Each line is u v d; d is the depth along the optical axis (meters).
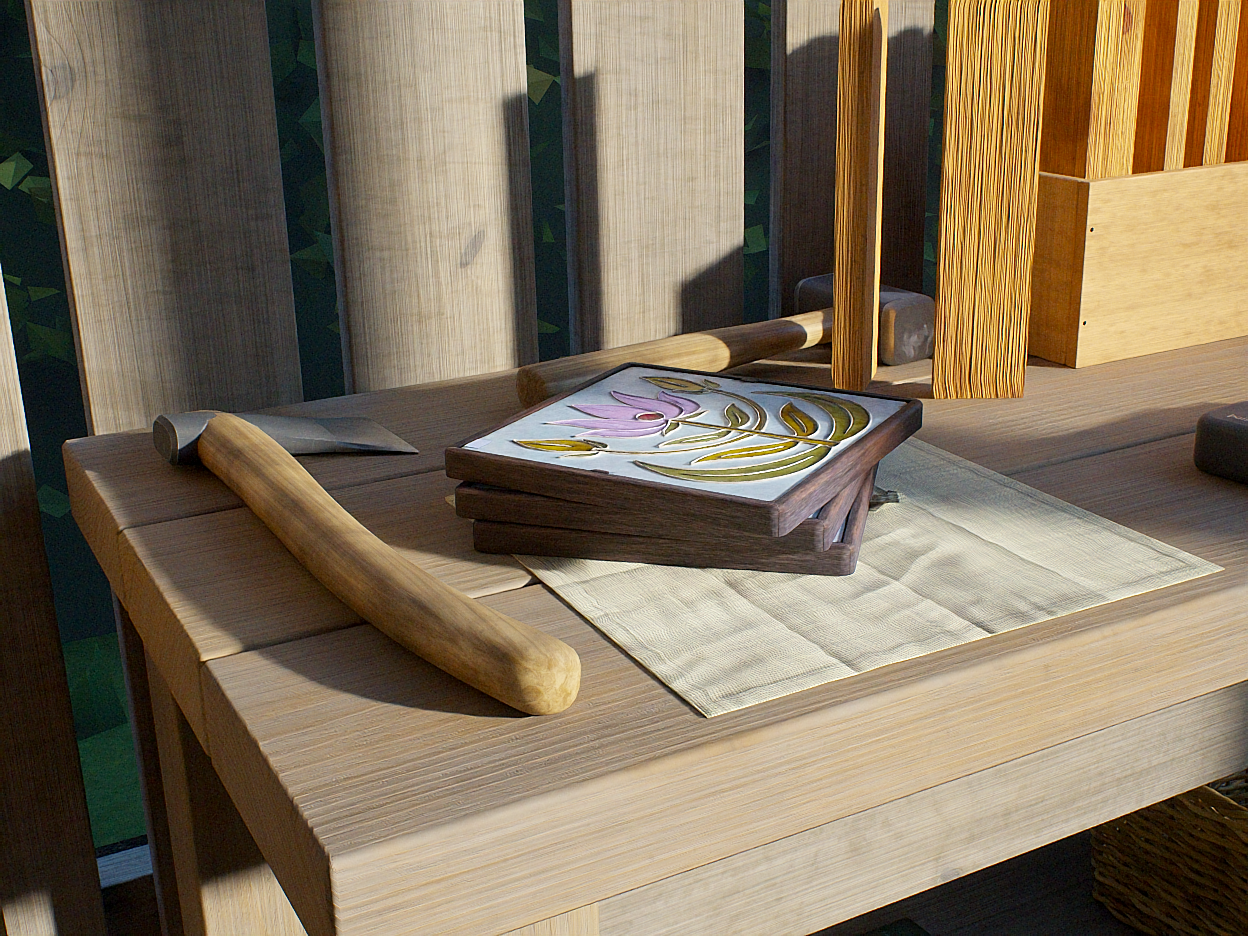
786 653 0.546
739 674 0.531
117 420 0.823
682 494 0.597
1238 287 0.944
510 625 0.517
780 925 0.565
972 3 0.773
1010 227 0.809
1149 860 1.093
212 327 0.834
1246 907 1.018
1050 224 0.893
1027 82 0.784
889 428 0.670
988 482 0.711
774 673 0.531
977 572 0.612
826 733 0.507
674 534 0.617
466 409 0.846
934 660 0.540
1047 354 0.914
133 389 0.822
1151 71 0.934
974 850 0.606
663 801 0.481
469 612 0.527
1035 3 0.772
